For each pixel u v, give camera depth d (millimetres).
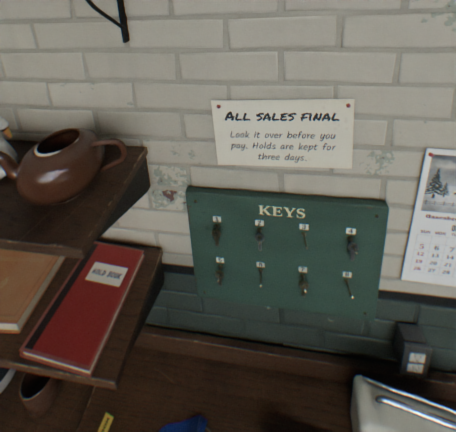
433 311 593
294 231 561
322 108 499
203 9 486
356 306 591
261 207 556
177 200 615
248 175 568
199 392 658
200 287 645
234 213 571
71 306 532
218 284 634
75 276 586
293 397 643
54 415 634
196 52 514
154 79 543
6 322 505
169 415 626
